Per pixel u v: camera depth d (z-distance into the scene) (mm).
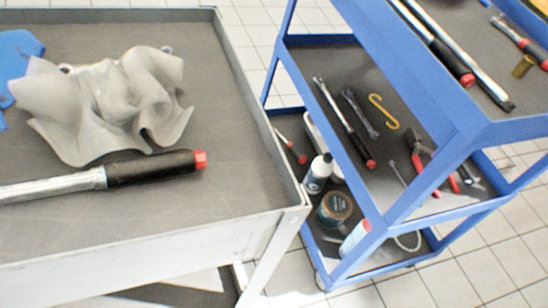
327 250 1256
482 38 880
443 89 677
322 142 1560
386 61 849
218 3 2303
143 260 434
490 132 627
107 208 432
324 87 1183
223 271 808
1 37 511
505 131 646
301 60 1272
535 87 793
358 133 1111
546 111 744
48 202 421
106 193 443
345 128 1089
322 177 1300
